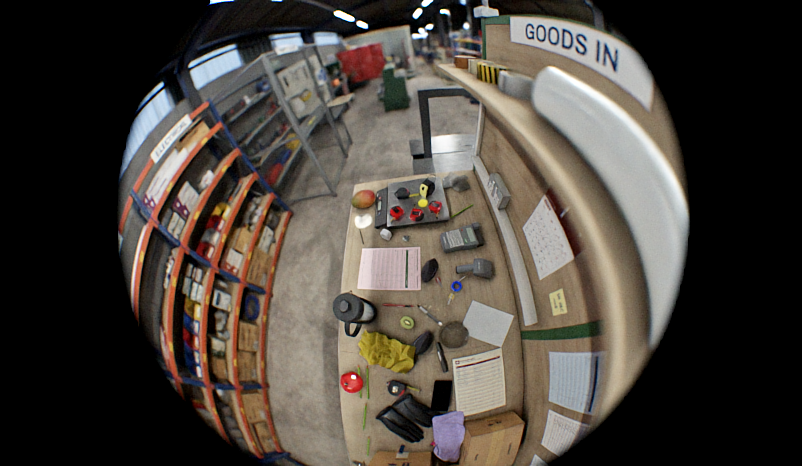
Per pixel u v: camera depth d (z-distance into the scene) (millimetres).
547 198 404
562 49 145
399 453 227
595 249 93
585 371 129
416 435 316
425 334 583
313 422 745
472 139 1471
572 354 209
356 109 4538
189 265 768
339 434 681
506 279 684
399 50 6193
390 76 3229
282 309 1574
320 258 1912
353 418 391
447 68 505
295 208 2480
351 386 453
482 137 828
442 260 794
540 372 316
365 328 661
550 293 384
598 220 105
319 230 2152
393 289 750
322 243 2029
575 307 261
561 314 312
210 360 528
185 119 495
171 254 532
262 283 1596
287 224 2316
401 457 211
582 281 254
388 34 5419
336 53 4844
